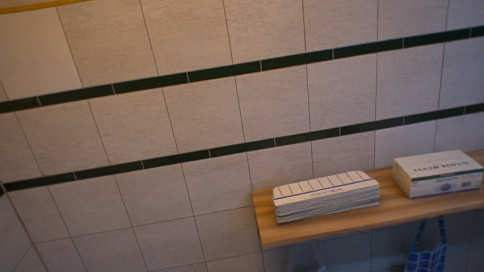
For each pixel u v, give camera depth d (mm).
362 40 902
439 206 860
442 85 980
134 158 978
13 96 872
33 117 900
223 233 1123
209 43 866
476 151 1067
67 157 957
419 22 897
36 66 847
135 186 1017
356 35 895
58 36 824
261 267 1202
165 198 1044
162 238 1106
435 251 1146
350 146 1033
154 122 939
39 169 964
